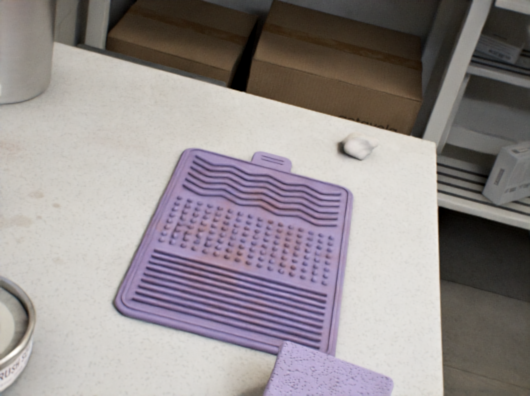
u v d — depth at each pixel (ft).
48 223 1.929
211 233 1.997
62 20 5.710
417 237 2.190
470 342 6.572
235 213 2.083
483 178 6.918
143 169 2.174
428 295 2.010
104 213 1.999
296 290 1.901
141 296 1.783
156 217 2.006
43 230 1.907
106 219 1.983
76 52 2.591
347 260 2.050
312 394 1.529
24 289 1.750
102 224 1.965
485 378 6.293
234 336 1.746
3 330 1.567
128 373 1.630
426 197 2.353
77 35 6.151
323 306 1.867
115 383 1.605
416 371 1.799
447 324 6.682
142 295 1.785
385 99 6.058
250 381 1.677
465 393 6.125
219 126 2.423
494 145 7.319
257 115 2.519
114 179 2.114
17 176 2.043
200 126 2.401
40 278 1.785
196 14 6.797
